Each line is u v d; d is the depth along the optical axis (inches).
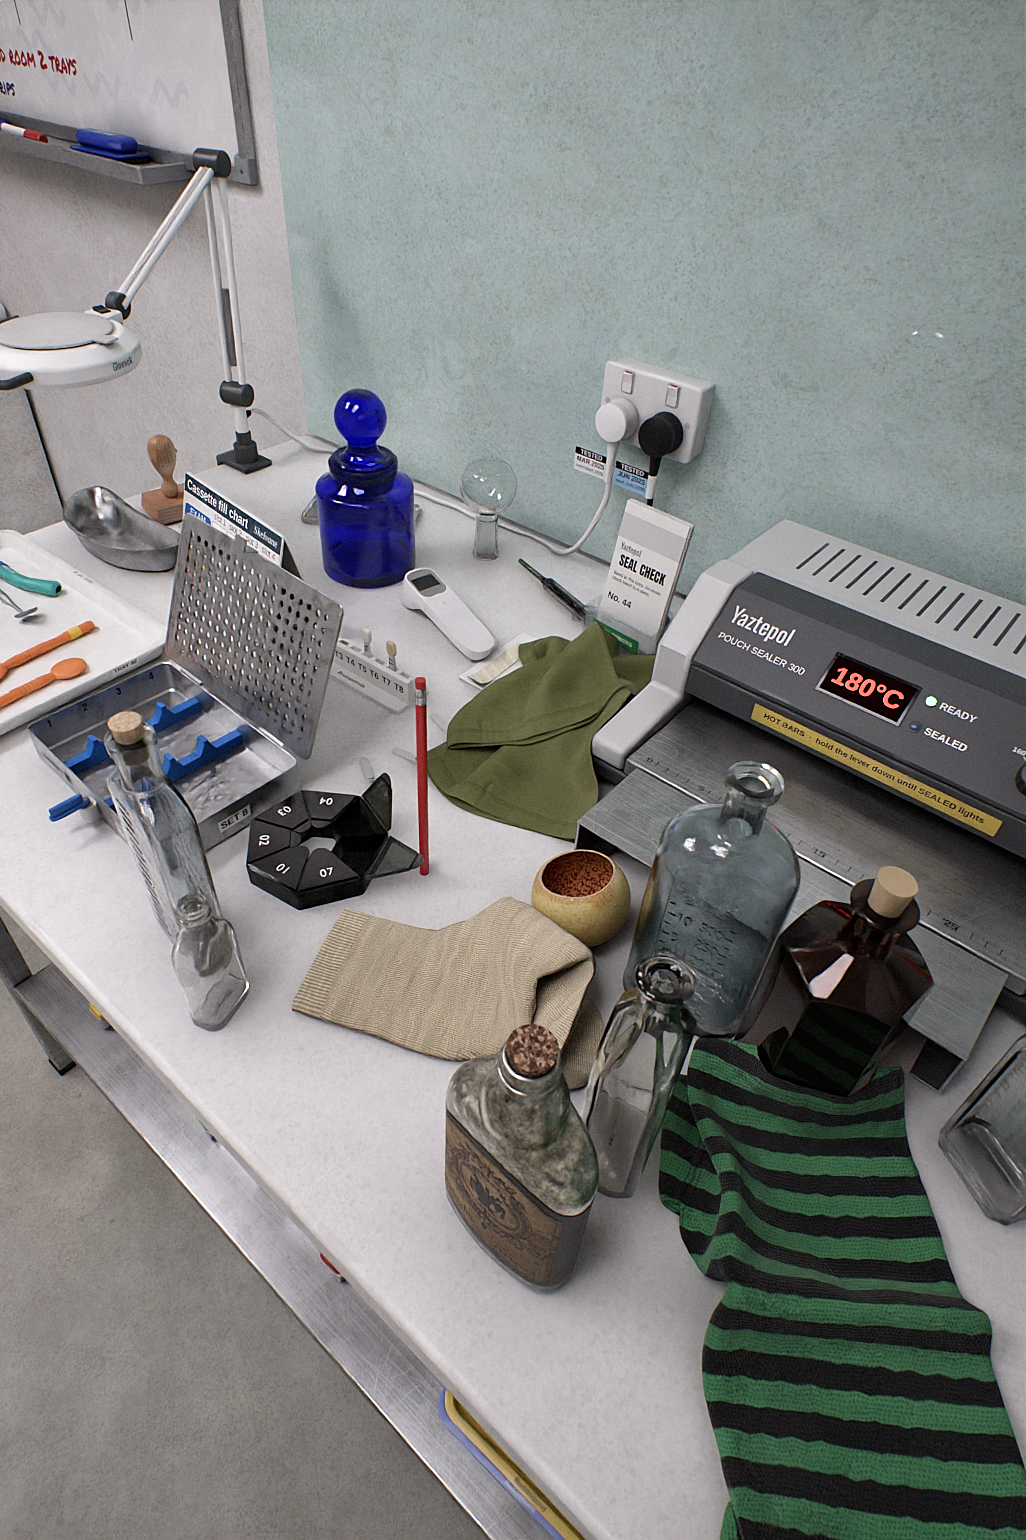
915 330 28.60
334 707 33.09
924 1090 22.47
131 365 34.79
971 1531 15.91
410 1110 21.57
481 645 35.02
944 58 24.77
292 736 28.90
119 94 47.98
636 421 35.51
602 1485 16.36
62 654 34.67
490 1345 17.95
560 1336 18.12
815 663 27.57
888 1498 16.30
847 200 28.04
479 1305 18.48
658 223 32.35
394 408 46.27
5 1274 49.58
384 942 24.81
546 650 35.51
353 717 32.69
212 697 31.25
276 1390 46.04
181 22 42.49
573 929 23.83
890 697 26.38
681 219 31.74
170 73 44.67
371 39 36.36
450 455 45.28
